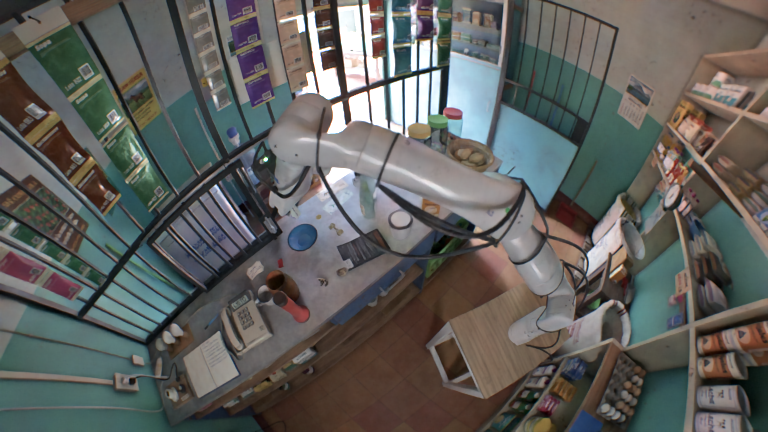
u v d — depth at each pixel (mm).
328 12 482
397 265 901
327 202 1053
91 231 372
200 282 727
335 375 1299
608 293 917
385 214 996
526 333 569
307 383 1188
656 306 511
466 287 1692
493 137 2104
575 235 1895
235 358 590
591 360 659
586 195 1832
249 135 628
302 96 264
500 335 688
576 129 1331
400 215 877
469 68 1849
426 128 1040
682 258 423
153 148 1039
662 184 649
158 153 1108
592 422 308
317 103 265
